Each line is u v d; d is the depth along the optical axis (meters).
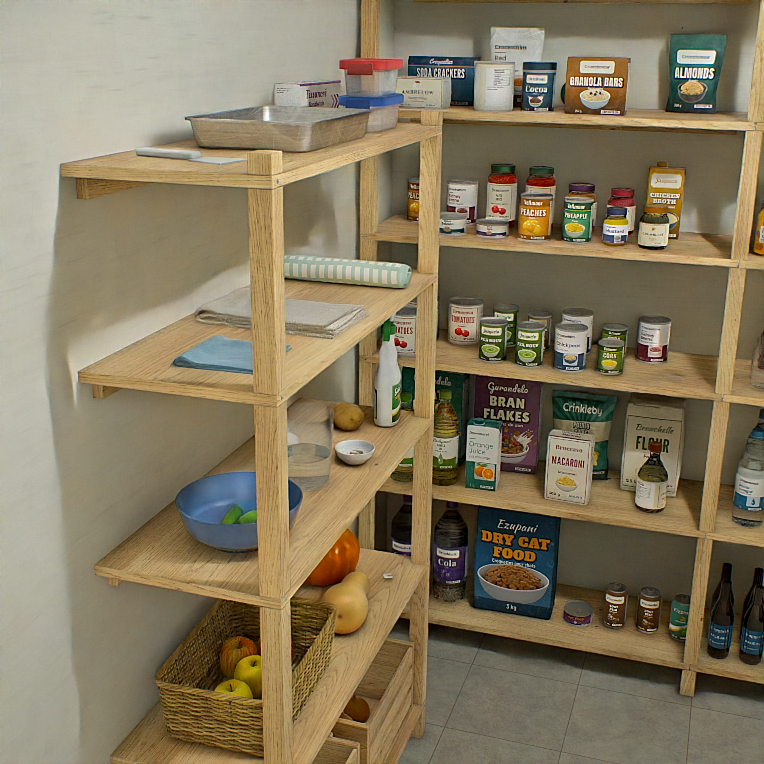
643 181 2.862
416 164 3.044
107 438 1.757
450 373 3.058
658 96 2.786
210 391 1.585
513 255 3.036
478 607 3.135
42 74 1.489
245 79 2.099
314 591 2.434
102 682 1.828
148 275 1.826
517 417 3.045
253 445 2.269
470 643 3.142
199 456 2.089
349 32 2.620
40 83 1.487
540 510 2.877
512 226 2.912
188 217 1.939
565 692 2.915
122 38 1.670
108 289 1.710
